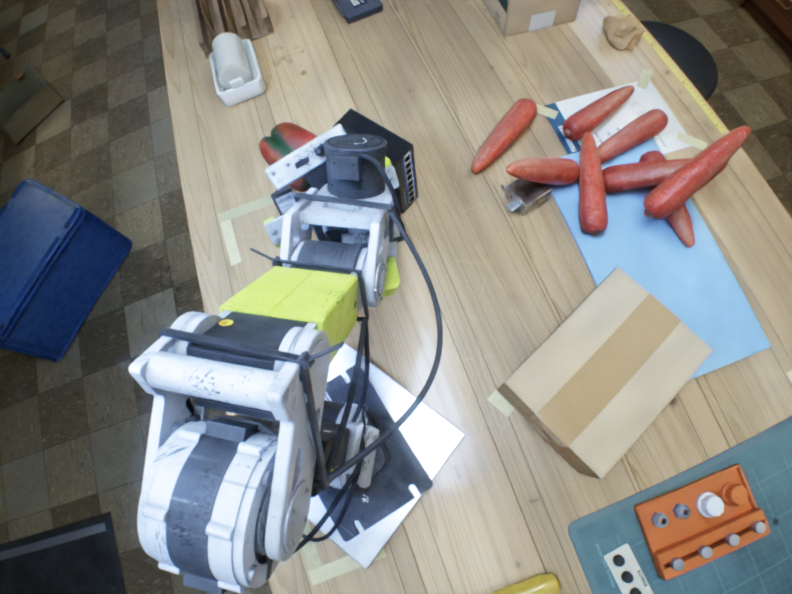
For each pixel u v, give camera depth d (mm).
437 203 652
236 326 235
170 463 196
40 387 1598
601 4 756
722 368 533
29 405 1579
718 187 614
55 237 1431
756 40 1791
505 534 502
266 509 203
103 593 1326
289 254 349
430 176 668
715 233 592
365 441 394
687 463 502
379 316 605
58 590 1339
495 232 627
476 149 676
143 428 1504
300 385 201
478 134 684
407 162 553
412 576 497
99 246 1607
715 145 482
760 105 1673
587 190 586
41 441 1526
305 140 521
